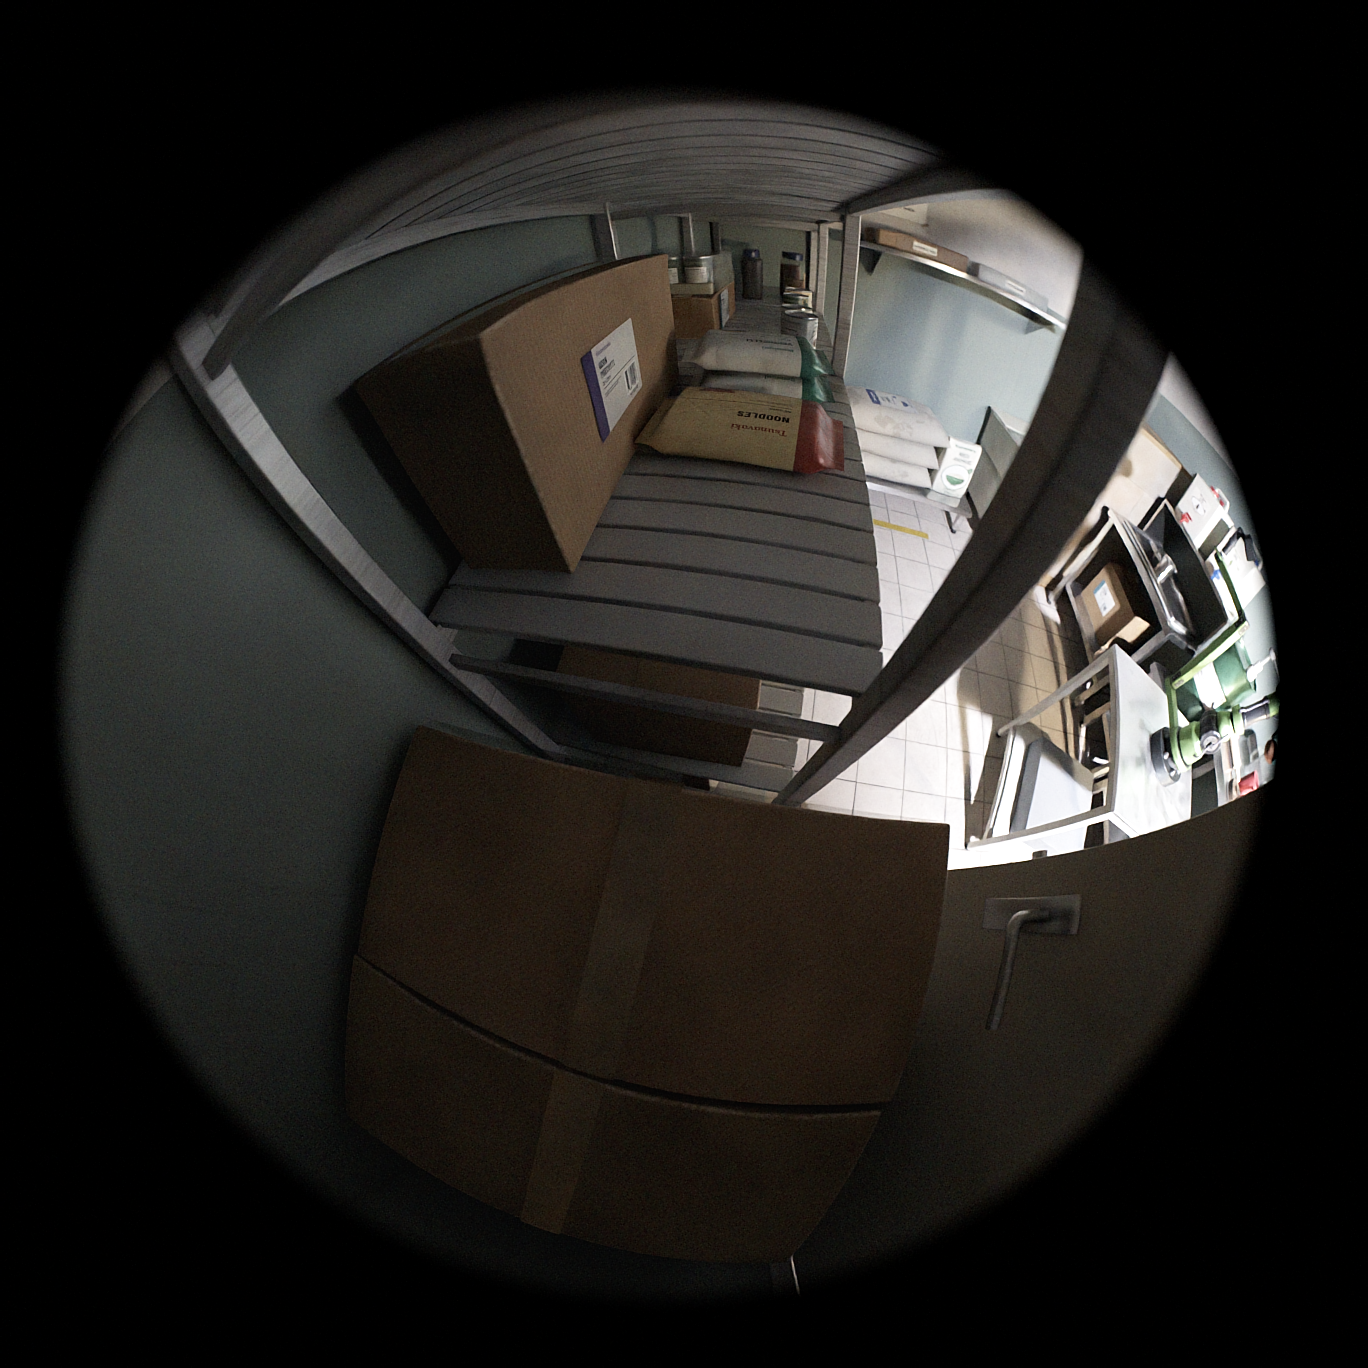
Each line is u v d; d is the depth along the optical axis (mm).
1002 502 111
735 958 285
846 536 399
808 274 1108
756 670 341
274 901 230
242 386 99
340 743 330
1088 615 1255
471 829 352
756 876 313
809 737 366
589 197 259
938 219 506
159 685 121
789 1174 169
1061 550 98
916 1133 238
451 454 272
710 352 468
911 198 86
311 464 219
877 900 288
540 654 744
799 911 295
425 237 152
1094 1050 89
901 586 1669
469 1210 218
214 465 124
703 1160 191
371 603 313
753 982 273
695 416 436
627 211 352
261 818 229
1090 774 942
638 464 488
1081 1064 93
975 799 1230
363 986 280
